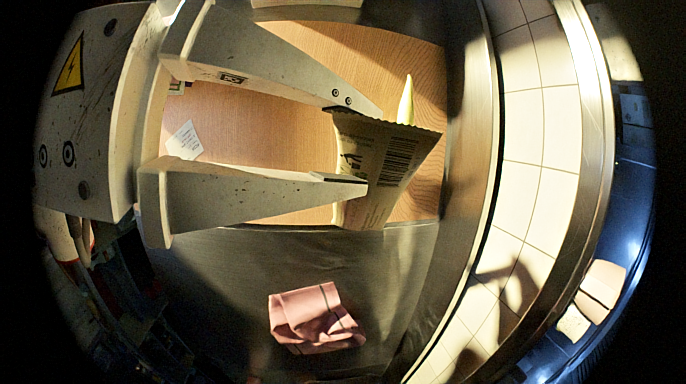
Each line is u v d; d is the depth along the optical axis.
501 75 0.199
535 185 0.161
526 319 0.097
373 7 0.238
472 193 0.250
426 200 0.318
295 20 0.224
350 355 0.393
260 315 0.317
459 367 0.204
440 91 0.284
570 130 0.100
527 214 0.172
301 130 0.263
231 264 0.285
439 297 0.297
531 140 0.165
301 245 0.298
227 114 0.239
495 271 0.213
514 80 0.176
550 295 0.080
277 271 0.301
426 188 0.313
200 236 0.265
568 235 0.079
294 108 0.255
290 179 0.080
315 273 0.313
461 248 0.264
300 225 0.291
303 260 0.304
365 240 0.314
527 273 0.151
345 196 0.102
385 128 0.094
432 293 0.322
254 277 0.296
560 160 0.120
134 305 0.531
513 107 0.190
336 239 0.305
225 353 0.335
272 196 0.075
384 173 0.115
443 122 0.295
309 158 0.272
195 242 0.265
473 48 0.209
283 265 0.300
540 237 0.144
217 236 0.271
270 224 0.283
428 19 0.254
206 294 0.288
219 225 0.062
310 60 0.070
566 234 0.082
